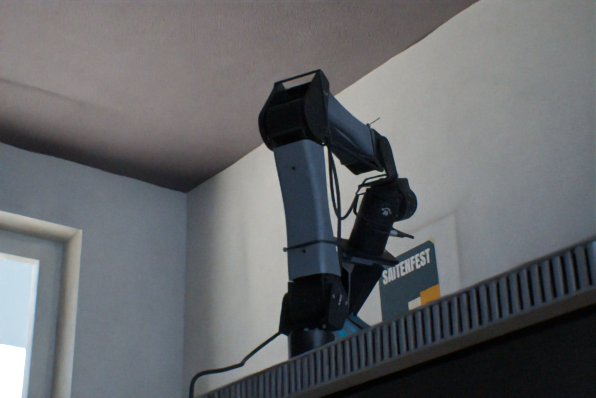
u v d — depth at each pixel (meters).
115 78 4.095
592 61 3.162
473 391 1.231
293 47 3.917
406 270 3.630
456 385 1.202
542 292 0.868
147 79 4.107
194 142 4.612
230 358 4.422
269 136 1.444
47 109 4.310
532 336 0.919
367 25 3.793
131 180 4.924
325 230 1.405
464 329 0.931
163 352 4.699
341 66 4.051
